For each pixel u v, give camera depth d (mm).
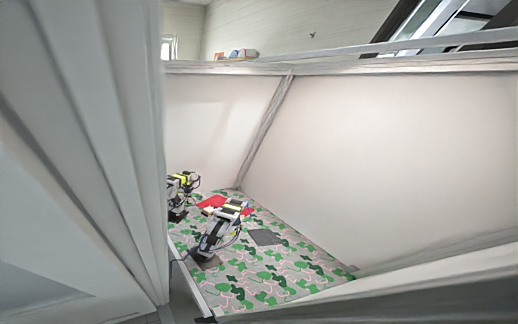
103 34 90
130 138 142
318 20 1300
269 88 801
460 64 404
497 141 410
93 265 258
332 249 850
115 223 240
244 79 740
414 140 519
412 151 529
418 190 543
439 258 526
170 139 887
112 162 146
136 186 177
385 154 583
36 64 93
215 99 778
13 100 103
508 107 387
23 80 97
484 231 463
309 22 1352
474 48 420
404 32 2384
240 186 1348
